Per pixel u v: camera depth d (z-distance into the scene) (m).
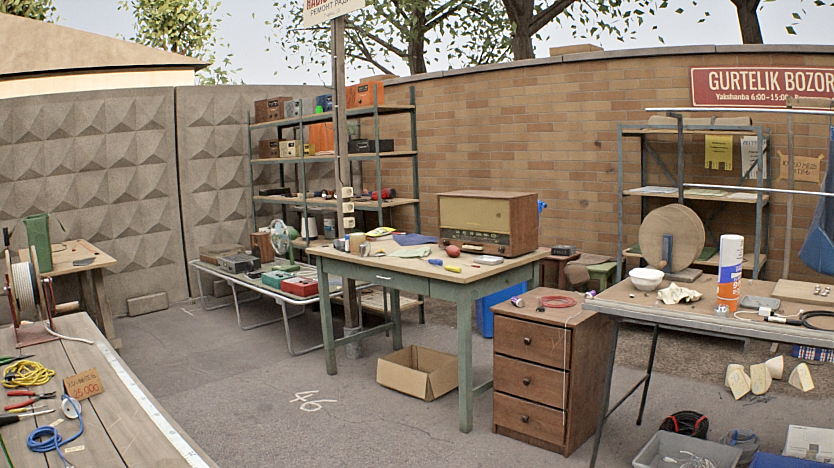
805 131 2.814
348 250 2.786
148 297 4.250
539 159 4.356
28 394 0.972
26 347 1.282
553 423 2.085
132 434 0.882
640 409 2.252
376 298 4.014
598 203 4.039
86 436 0.845
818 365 2.513
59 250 3.165
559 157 4.221
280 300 3.249
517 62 4.312
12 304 1.424
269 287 3.484
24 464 0.698
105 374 1.155
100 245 3.916
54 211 3.576
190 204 4.542
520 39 7.013
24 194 3.346
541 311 2.142
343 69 3.082
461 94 4.815
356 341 3.306
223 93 4.666
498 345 2.237
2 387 0.990
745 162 3.166
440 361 2.979
